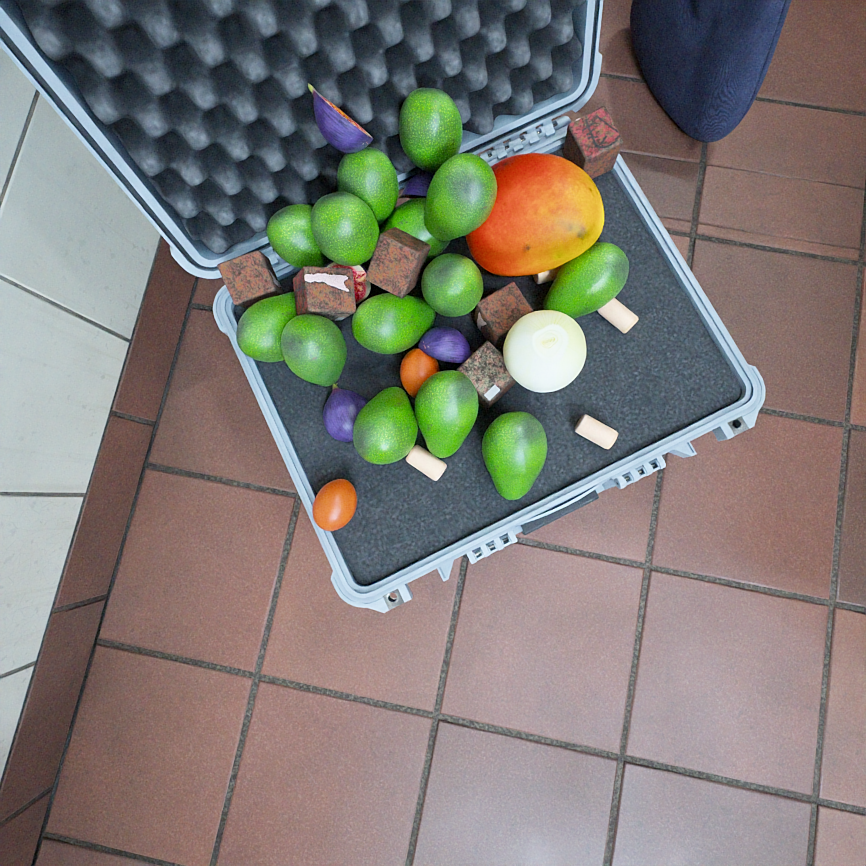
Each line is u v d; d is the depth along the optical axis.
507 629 0.654
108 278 0.566
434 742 0.638
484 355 0.503
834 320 0.703
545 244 0.465
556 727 0.636
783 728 0.629
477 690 0.645
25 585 0.533
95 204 0.529
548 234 0.458
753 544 0.662
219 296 0.561
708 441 0.683
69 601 0.603
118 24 0.359
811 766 0.622
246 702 0.650
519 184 0.454
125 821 0.633
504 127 0.554
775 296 0.710
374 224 0.460
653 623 0.651
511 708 0.640
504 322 0.501
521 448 0.458
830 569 0.655
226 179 0.475
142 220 0.602
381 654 0.653
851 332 0.700
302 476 0.529
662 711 0.635
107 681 0.657
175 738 0.645
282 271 0.563
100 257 0.549
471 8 0.449
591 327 0.552
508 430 0.459
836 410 0.685
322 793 0.632
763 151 0.743
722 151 0.744
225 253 0.540
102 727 0.649
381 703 0.648
